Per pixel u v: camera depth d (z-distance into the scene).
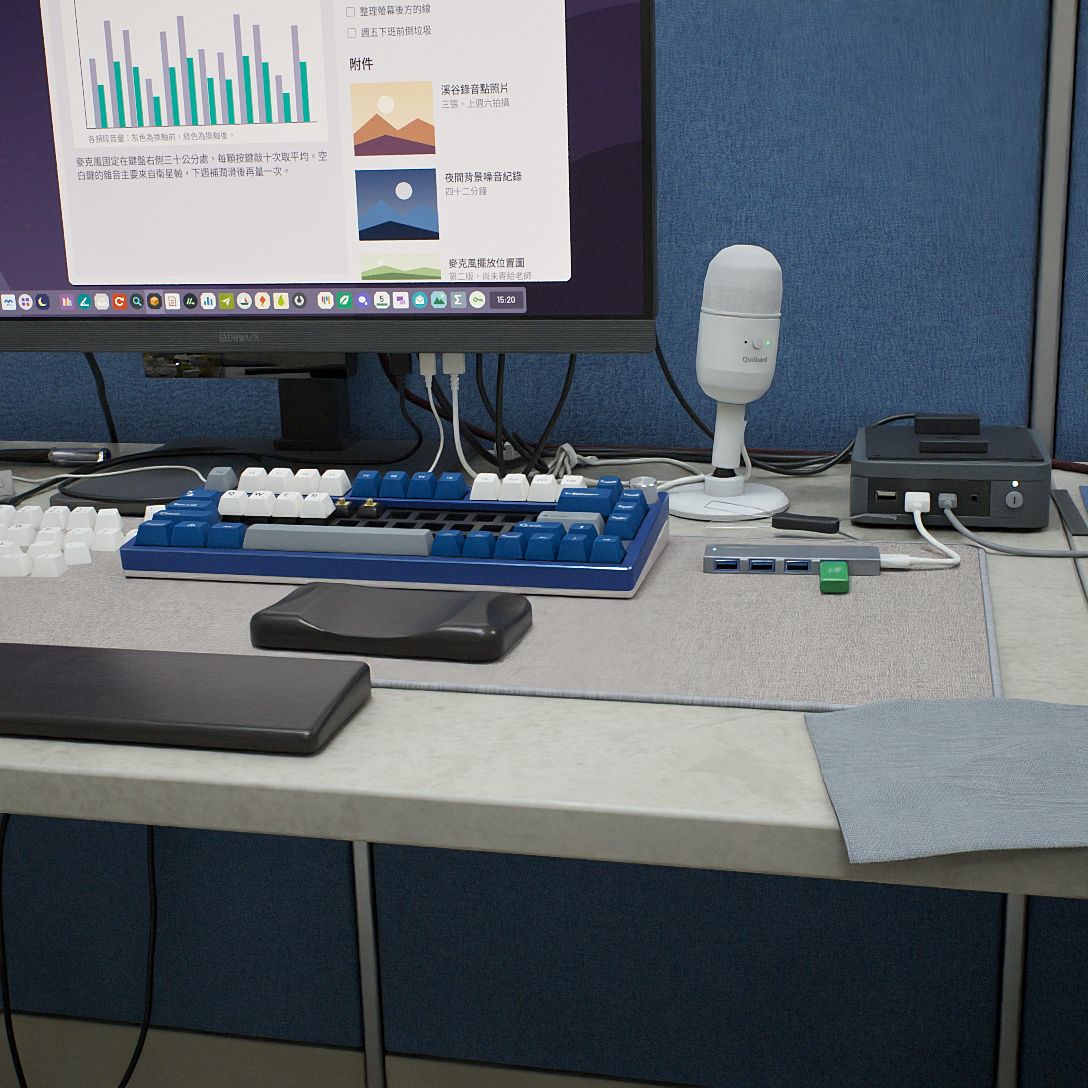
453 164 1.097
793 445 1.317
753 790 0.651
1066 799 0.631
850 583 0.924
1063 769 0.650
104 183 1.154
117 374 1.443
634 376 1.333
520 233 1.100
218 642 0.850
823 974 1.435
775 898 1.426
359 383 1.391
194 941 1.584
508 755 0.695
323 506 1.004
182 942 1.587
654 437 1.343
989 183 1.230
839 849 0.621
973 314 1.258
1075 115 1.205
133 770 0.690
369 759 0.695
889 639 0.824
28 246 1.179
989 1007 1.406
